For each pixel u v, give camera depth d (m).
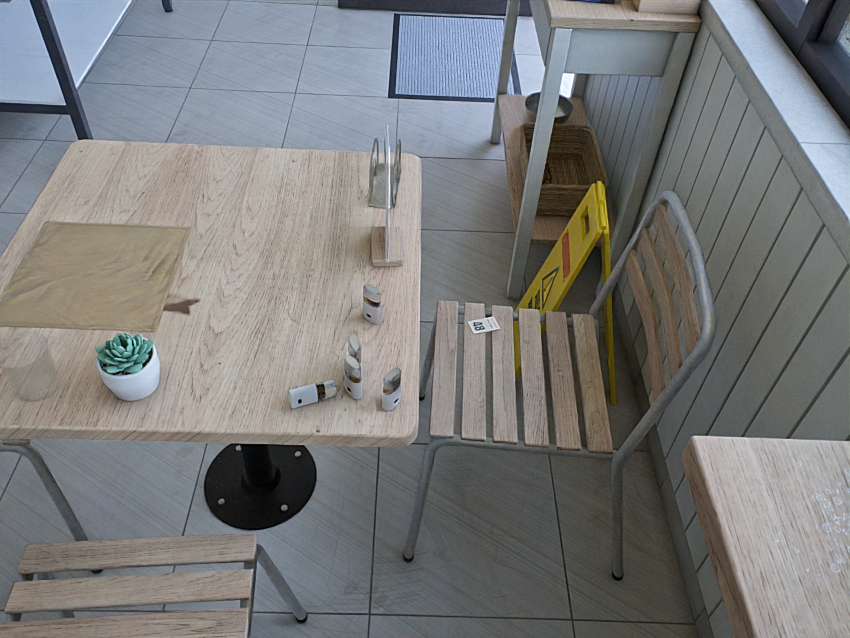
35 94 2.666
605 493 1.877
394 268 1.343
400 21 3.746
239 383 1.141
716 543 0.665
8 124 2.937
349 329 1.231
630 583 1.713
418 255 1.371
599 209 1.751
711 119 1.649
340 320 1.245
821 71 1.415
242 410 1.105
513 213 2.322
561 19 1.713
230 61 3.387
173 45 3.467
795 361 1.266
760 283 1.396
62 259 1.320
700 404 1.651
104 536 1.741
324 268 1.335
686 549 1.708
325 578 1.690
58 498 1.514
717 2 1.684
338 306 1.268
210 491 1.827
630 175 2.223
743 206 1.478
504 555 1.747
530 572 1.721
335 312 1.257
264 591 1.664
